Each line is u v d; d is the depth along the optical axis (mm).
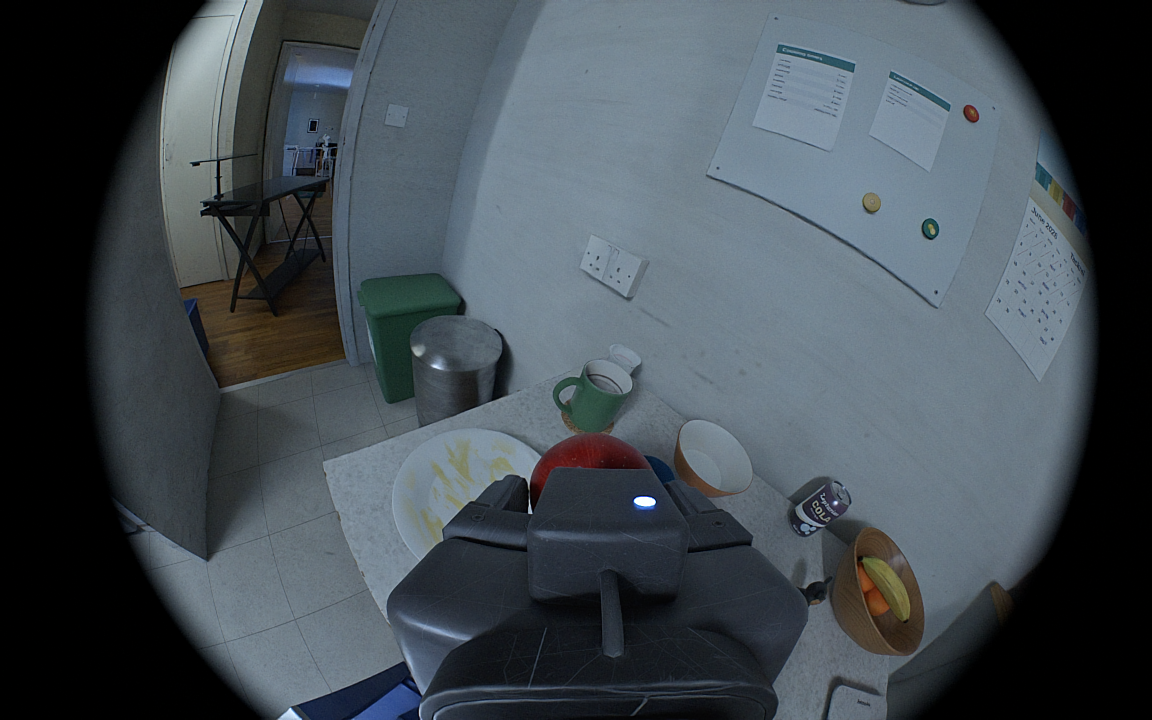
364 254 916
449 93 770
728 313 473
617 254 560
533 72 652
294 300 1226
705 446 447
